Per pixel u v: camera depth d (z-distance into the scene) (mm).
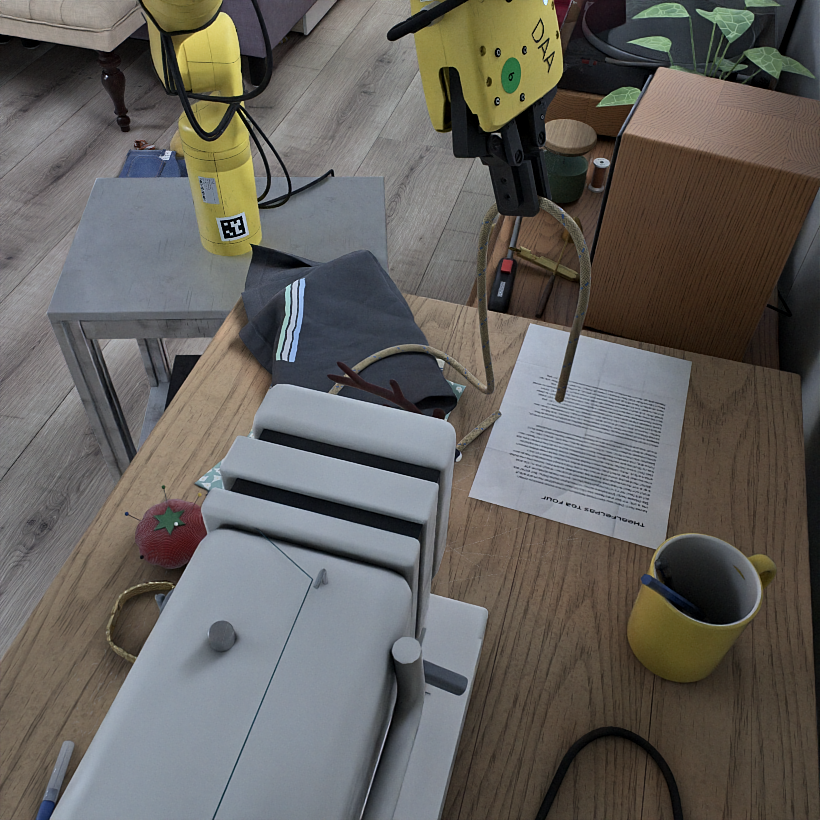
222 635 348
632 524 746
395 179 2461
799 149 845
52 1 2323
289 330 849
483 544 728
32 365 1903
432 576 499
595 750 611
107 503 746
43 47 2969
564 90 1317
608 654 662
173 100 2740
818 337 987
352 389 838
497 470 783
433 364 845
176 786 314
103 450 1365
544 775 598
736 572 626
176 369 1558
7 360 1912
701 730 623
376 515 400
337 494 403
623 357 891
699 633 583
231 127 1092
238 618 362
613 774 599
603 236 950
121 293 1174
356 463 421
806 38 1464
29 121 2625
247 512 397
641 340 1029
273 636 356
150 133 2597
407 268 2180
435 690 547
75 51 2955
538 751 609
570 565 716
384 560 385
